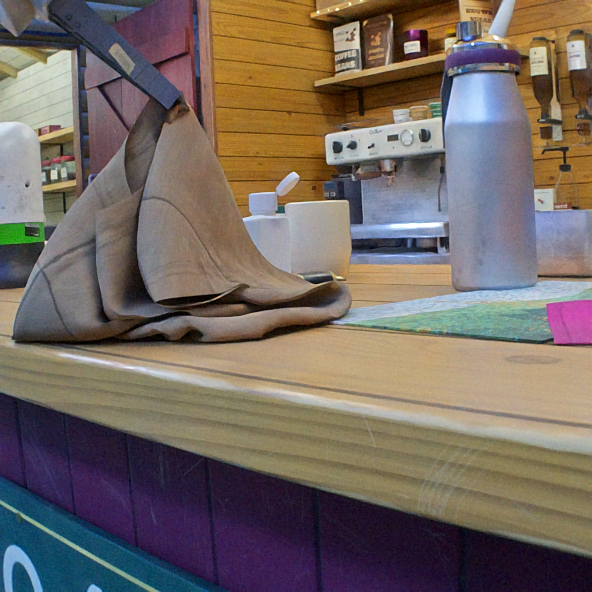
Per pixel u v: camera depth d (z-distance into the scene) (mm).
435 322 514
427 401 303
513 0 733
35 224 1189
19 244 1164
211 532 578
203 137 550
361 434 305
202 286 502
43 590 798
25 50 5461
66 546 738
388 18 3201
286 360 413
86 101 4005
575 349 394
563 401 287
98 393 451
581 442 239
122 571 660
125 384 427
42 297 498
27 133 1178
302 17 3363
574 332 430
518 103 703
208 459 570
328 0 3303
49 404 501
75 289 496
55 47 3874
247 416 354
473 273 714
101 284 497
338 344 458
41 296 498
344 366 387
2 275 1146
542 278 832
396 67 3065
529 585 383
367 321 538
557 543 246
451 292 731
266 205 654
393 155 2725
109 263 499
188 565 606
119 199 525
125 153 539
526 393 305
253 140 3206
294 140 3356
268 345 468
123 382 429
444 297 669
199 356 441
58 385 488
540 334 437
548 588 375
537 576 379
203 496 580
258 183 3231
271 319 497
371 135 2782
